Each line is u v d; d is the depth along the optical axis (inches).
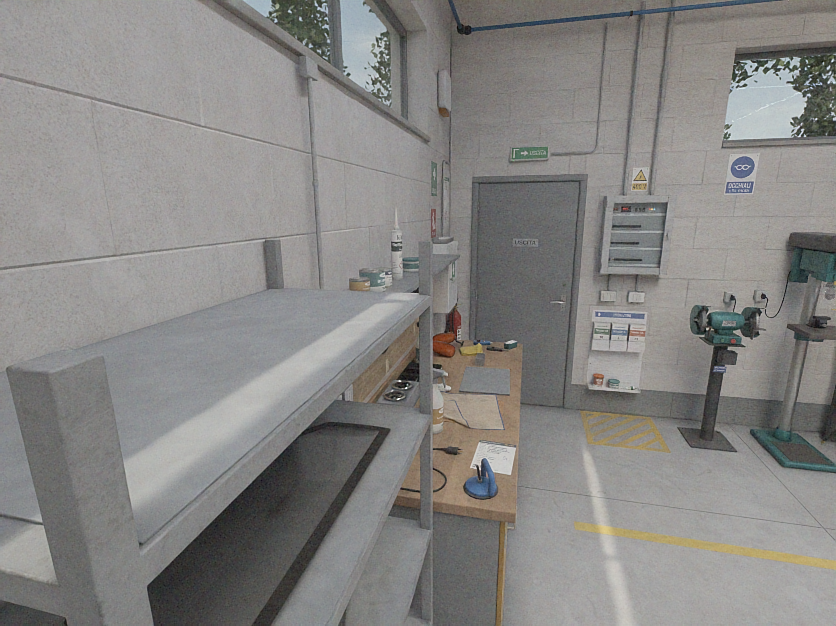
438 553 57.84
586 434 141.38
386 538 47.21
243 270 42.61
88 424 9.20
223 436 16.00
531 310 154.83
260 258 45.25
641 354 149.21
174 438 15.88
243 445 15.37
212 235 38.20
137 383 20.97
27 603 10.29
